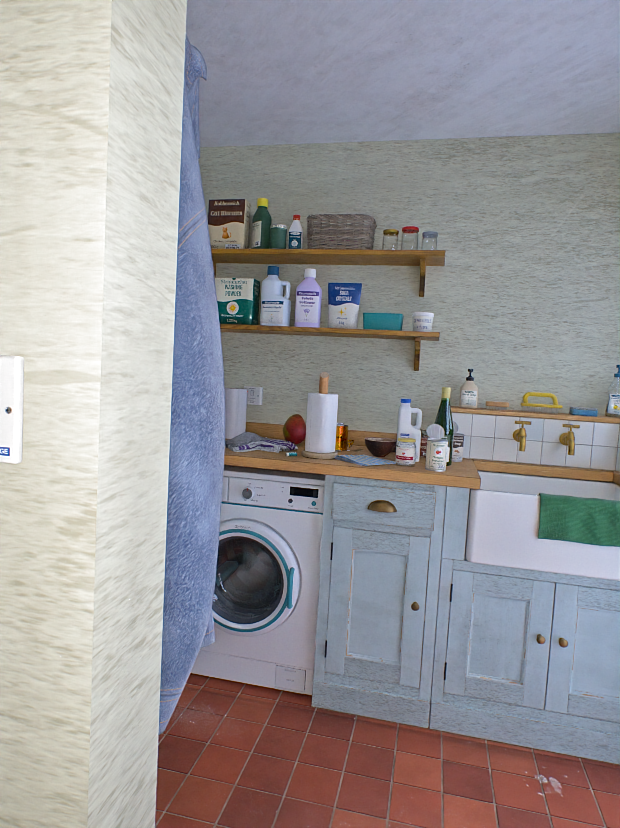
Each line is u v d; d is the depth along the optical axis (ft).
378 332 7.690
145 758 1.807
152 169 1.594
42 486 1.475
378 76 6.488
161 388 1.737
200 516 2.028
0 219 1.458
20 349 1.467
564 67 6.093
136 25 1.465
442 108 7.165
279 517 6.975
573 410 7.515
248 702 6.887
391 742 6.284
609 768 6.054
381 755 6.059
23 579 1.505
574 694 6.222
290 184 8.584
